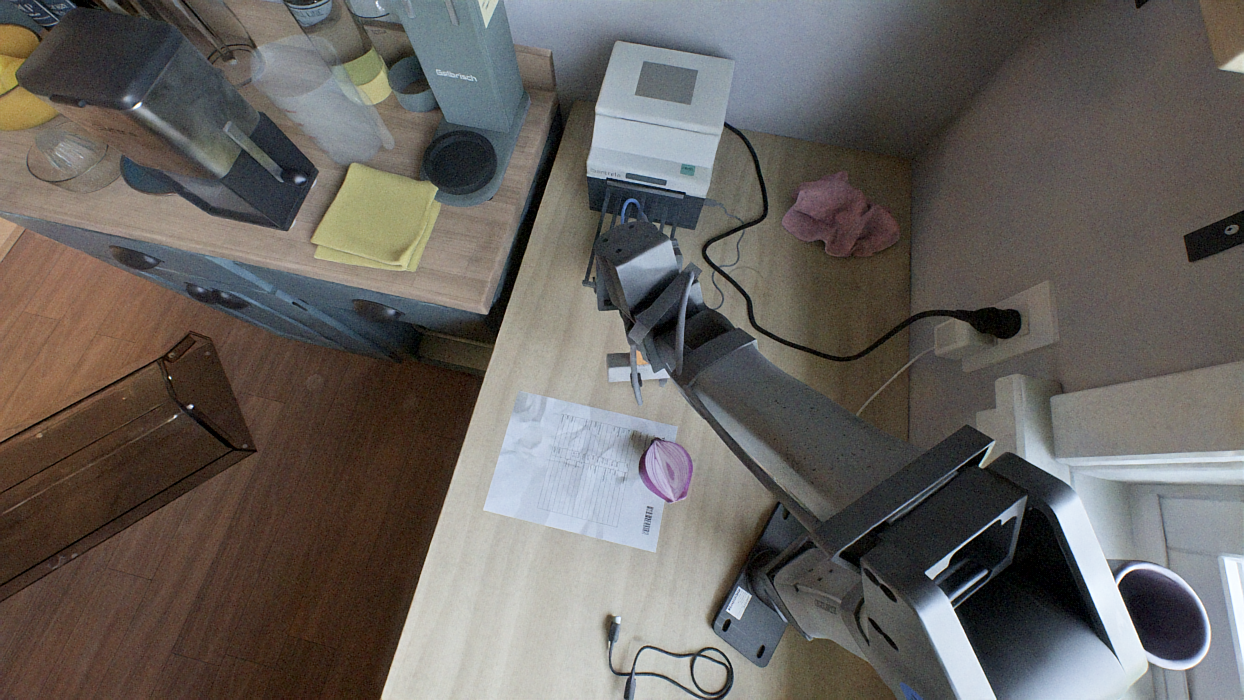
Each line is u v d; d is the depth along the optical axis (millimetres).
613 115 593
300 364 1544
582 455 598
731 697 513
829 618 316
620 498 581
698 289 386
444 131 718
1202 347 313
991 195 551
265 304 1047
